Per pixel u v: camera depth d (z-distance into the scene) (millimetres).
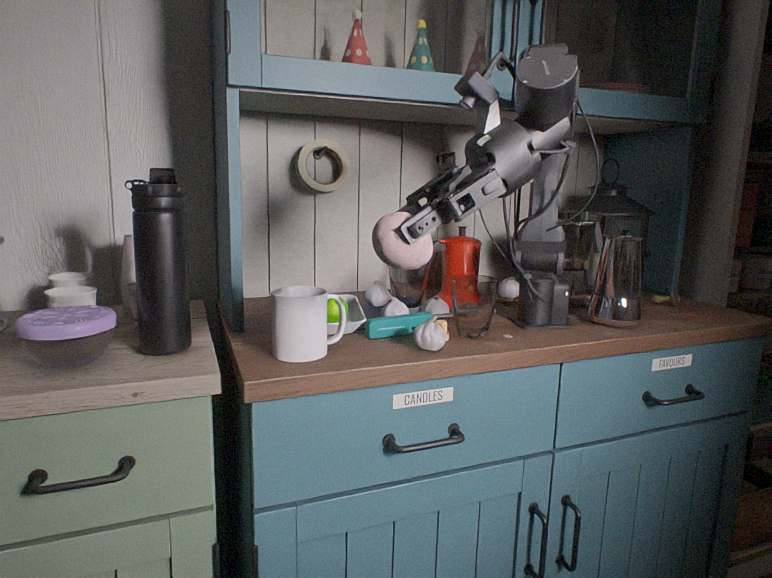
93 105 1001
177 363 734
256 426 708
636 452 989
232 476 1017
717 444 1073
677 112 1129
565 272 1096
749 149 1307
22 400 621
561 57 518
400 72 891
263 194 1117
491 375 835
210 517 744
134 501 702
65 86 979
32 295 1019
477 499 869
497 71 957
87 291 833
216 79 968
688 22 1177
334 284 1210
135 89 1022
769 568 1543
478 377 827
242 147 1085
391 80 888
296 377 697
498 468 874
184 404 703
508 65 561
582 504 970
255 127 1088
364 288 1239
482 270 1349
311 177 1089
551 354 849
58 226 1014
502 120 558
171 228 732
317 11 1092
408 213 548
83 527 684
